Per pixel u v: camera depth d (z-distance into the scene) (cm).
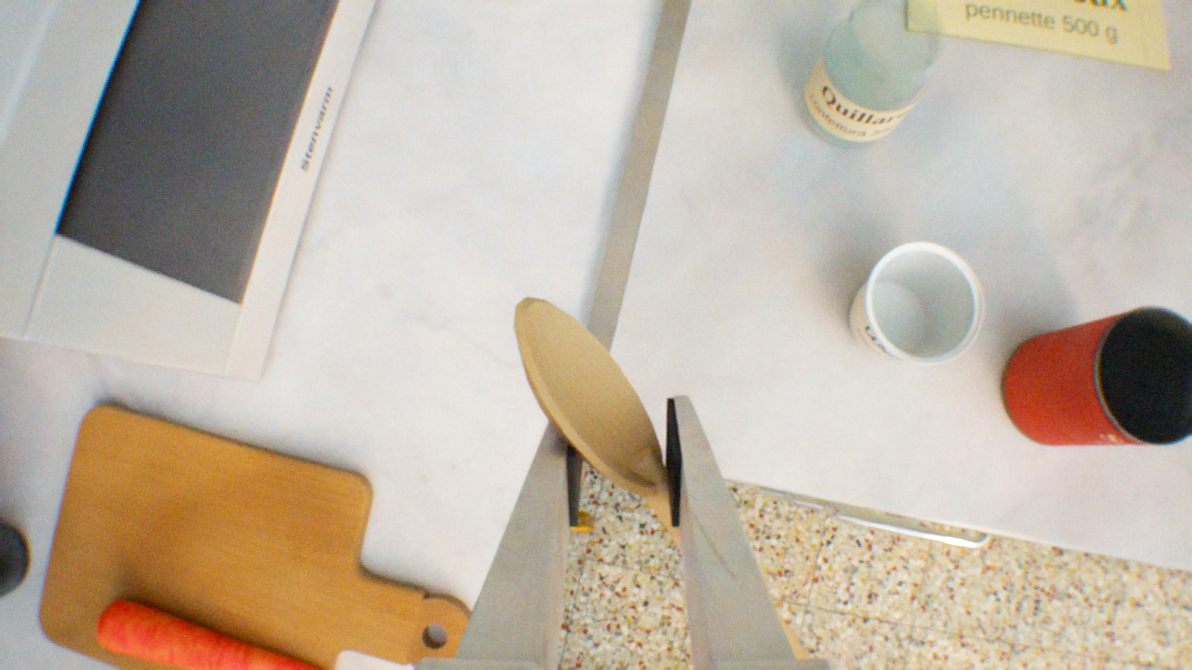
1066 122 49.7
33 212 25.7
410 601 45.4
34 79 24.2
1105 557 129.8
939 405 47.2
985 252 48.5
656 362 47.8
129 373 49.3
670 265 48.7
